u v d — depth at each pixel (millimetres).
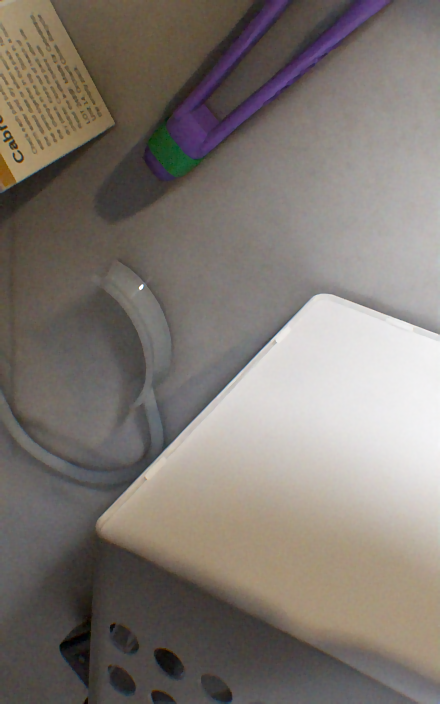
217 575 260
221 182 369
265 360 331
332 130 339
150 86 367
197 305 397
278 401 316
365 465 296
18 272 437
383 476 293
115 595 271
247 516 277
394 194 338
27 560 516
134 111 375
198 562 263
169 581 258
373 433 308
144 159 368
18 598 533
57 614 523
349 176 343
